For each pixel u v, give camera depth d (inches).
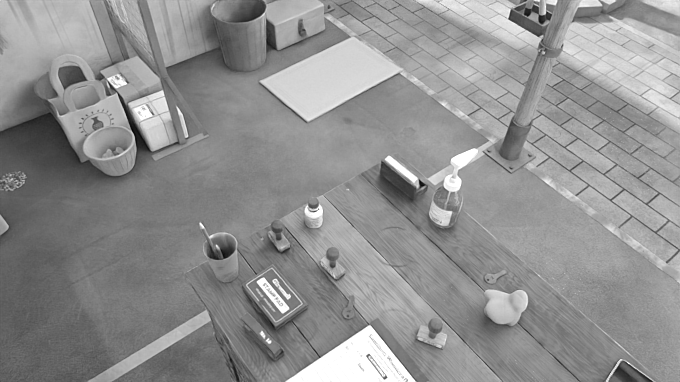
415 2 132.69
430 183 48.11
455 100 108.16
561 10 74.56
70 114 87.44
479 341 38.26
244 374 45.49
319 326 38.75
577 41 123.08
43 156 95.37
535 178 94.59
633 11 132.31
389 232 44.43
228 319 38.93
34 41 92.88
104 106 90.39
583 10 128.70
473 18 128.48
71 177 92.25
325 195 46.91
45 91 96.34
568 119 105.14
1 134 98.80
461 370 36.83
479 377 36.53
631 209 90.38
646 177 95.34
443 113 105.49
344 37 121.99
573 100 109.03
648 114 106.69
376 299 40.29
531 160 97.47
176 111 92.14
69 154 95.84
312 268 41.96
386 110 105.69
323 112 104.23
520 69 115.52
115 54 103.96
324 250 43.09
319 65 114.15
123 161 89.45
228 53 109.49
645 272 82.19
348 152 97.77
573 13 74.69
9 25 88.75
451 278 41.65
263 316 39.16
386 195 47.06
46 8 90.71
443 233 44.48
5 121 98.62
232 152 97.10
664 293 79.83
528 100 86.86
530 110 88.14
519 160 97.03
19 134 98.90
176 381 69.53
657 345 74.34
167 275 79.91
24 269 80.02
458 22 127.17
